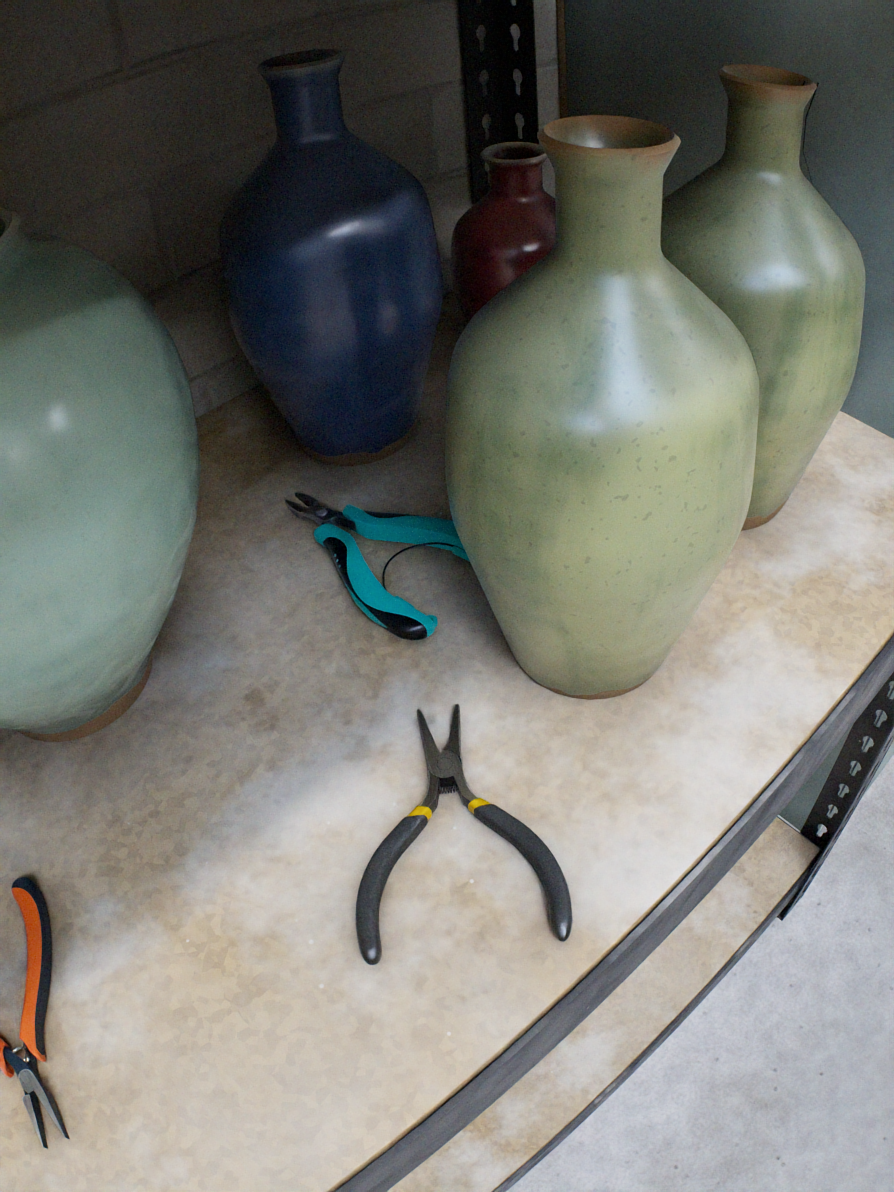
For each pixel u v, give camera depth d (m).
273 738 0.396
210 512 0.511
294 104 0.384
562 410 0.274
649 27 0.545
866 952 0.842
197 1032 0.301
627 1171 0.715
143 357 0.300
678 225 0.362
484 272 0.524
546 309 0.277
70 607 0.290
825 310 0.348
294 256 0.409
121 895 0.343
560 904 0.321
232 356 0.592
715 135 0.568
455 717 0.389
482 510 0.315
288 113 0.389
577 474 0.281
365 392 0.476
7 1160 0.260
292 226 0.403
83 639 0.305
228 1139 0.271
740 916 0.775
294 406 0.489
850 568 0.443
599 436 0.273
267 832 0.362
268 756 0.389
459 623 0.436
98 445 0.277
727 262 0.346
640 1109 0.759
